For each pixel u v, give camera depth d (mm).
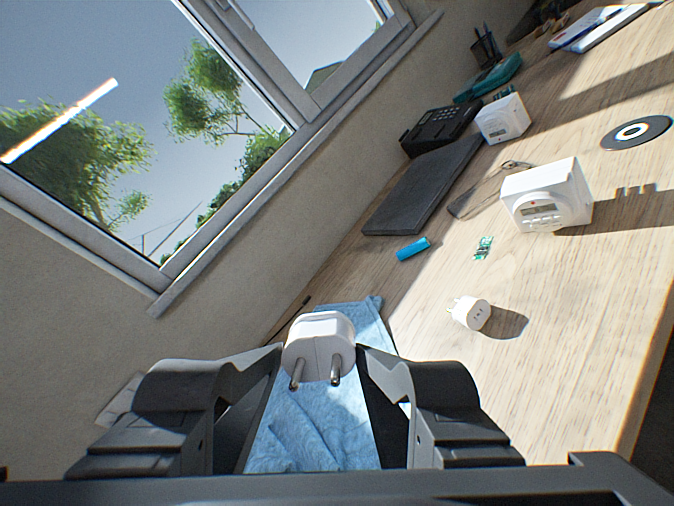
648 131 346
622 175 333
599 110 442
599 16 643
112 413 607
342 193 892
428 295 428
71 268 590
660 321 221
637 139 349
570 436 212
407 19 1036
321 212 861
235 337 761
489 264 384
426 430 65
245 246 758
